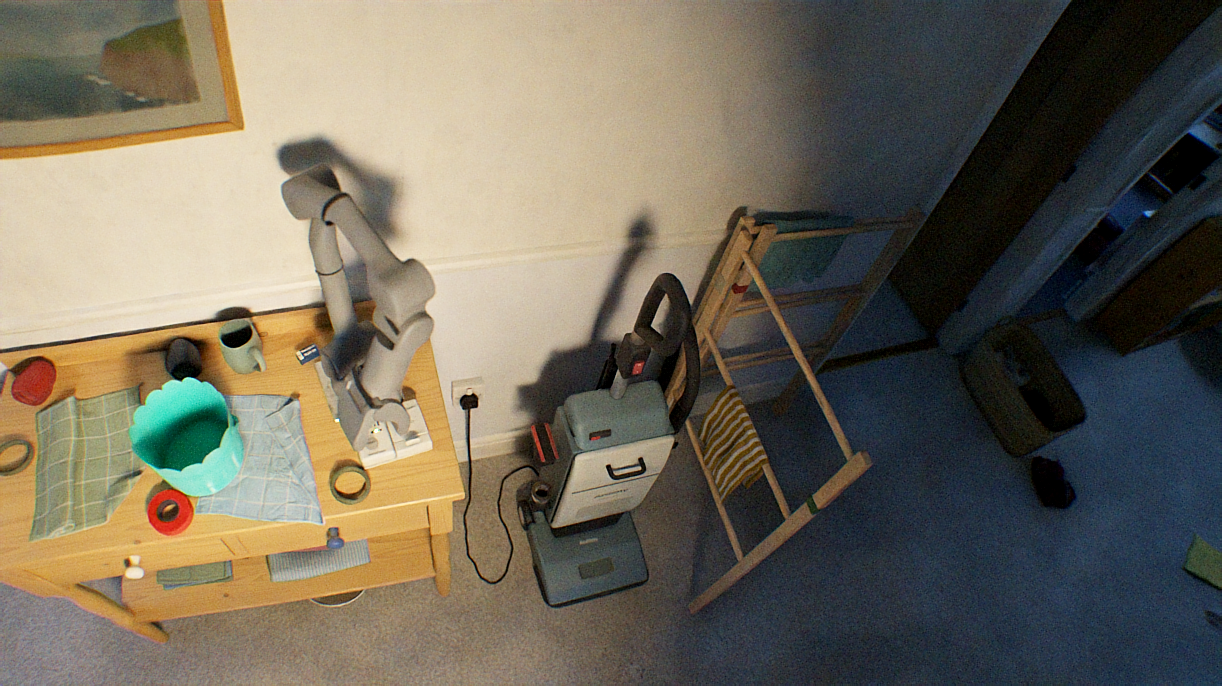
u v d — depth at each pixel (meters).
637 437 1.494
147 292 1.131
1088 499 2.411
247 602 1.449
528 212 1.316
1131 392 2.894
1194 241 2.660
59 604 1.518
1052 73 2.001
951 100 1.413
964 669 1.881
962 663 1.894
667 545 2.019
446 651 1.698
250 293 1.205
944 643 1.932
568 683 1.704
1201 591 2.219
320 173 0.917
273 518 1.067
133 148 0.895
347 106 0.990
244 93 0.902
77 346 1.126
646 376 2.020
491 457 2.099
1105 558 2.239
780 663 1.829
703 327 1.644
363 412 0.969
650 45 1.079
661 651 1.805
